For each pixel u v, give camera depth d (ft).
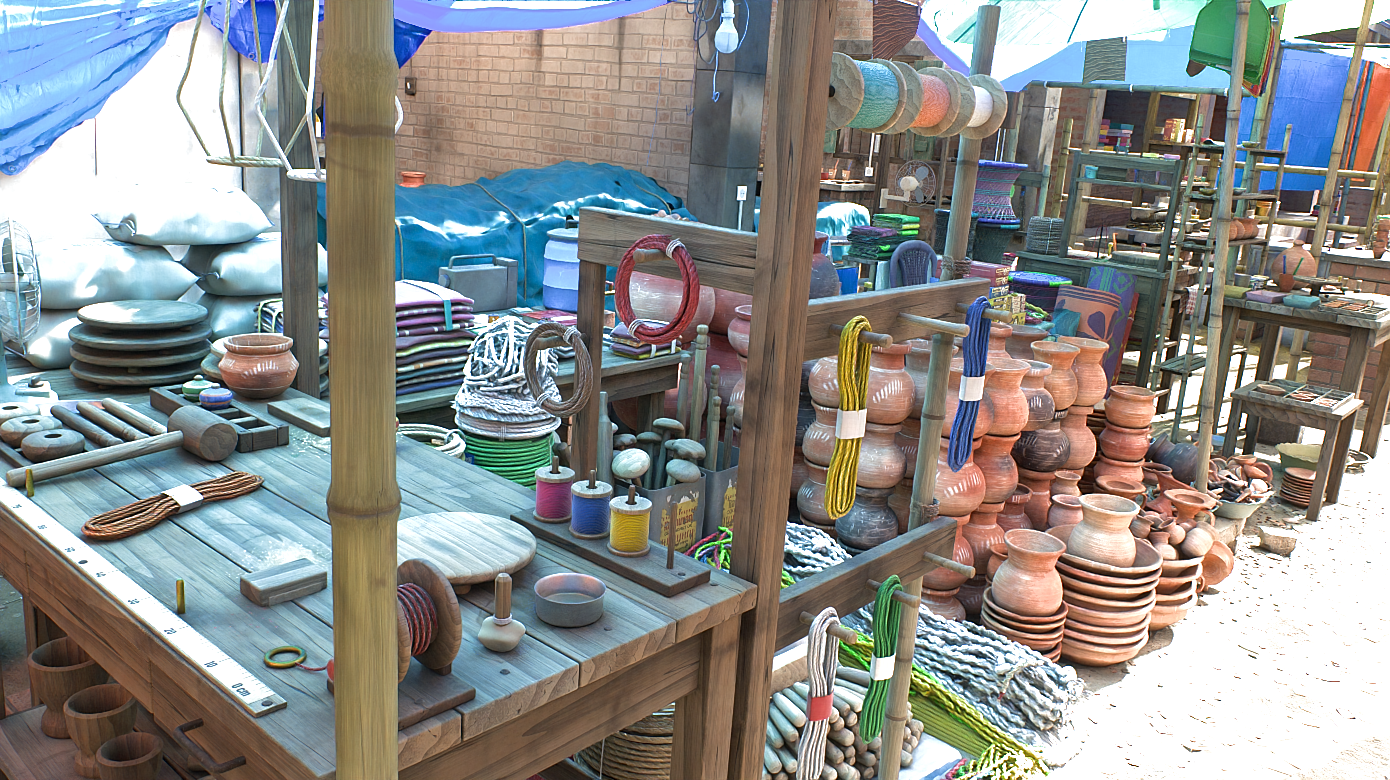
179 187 9.227
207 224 9.326
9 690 8.346
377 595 2.994
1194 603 10.619
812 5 4.324
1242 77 10.787
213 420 5.900
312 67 5.540
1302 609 11.566
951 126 5.394
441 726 3.658
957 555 9.919
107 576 4.487
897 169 34.265
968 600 10.517
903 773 8.057
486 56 25.594
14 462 5.646
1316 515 14.331
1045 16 15.552
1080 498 9.965
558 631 4.347
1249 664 10.244
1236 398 14.763
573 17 16.154
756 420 4.808
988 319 5.853
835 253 24.693
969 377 5.823
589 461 5.677
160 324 8.192
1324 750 8.860
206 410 6.462
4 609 9.564
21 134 11.948
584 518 5.104
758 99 21.444
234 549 4.883
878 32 15.525
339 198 2.731
